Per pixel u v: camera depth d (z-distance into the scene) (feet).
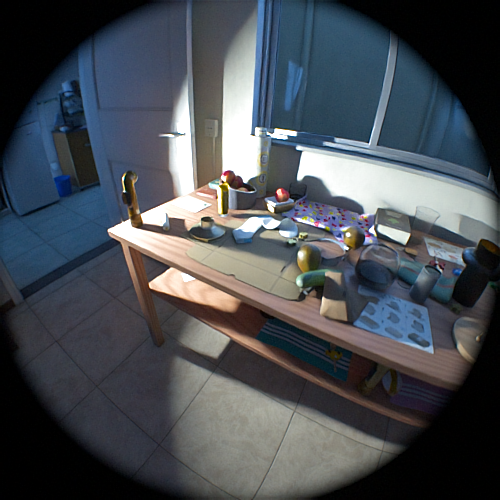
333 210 3.530
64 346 3.904
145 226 2.871
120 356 3.890
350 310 1.741
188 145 3.957
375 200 3.328
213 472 2.580
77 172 9.901
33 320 4.272
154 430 2.963
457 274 2.288
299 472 2.597
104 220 8.058
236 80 3.516
